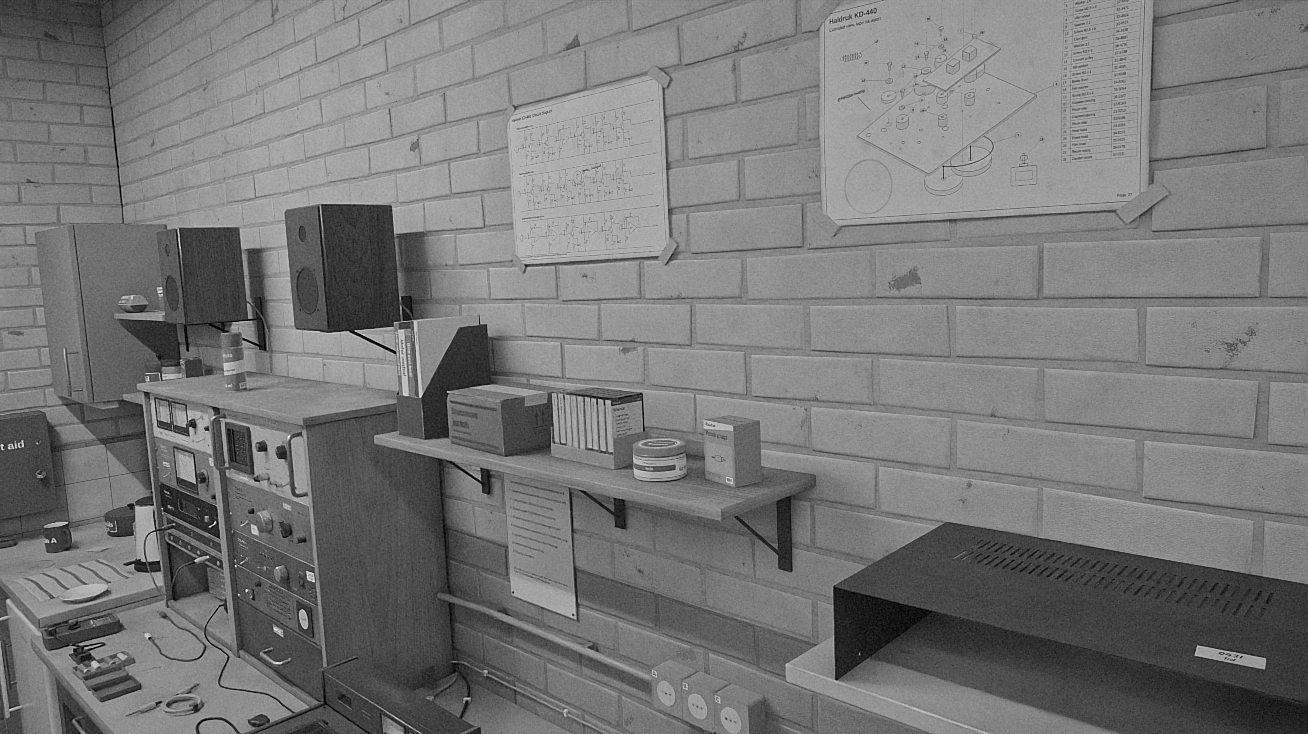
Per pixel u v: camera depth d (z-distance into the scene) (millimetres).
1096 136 1000
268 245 2572
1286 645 775
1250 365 927
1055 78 1021
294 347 2529
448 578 2088
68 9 3313
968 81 1091
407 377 1745
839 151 1229
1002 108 1067
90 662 2217
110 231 3022
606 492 1316
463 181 1866
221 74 2673
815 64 1248
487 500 1939
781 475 1321
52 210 3305
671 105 1442
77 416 3395
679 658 1575
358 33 2098
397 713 1572
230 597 2216
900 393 1213
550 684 1850
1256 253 912
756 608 1436
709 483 1293
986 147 1087
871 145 1194
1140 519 1019
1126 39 968
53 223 3311
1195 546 983
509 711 1903
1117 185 993
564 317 1688
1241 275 923
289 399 2067
